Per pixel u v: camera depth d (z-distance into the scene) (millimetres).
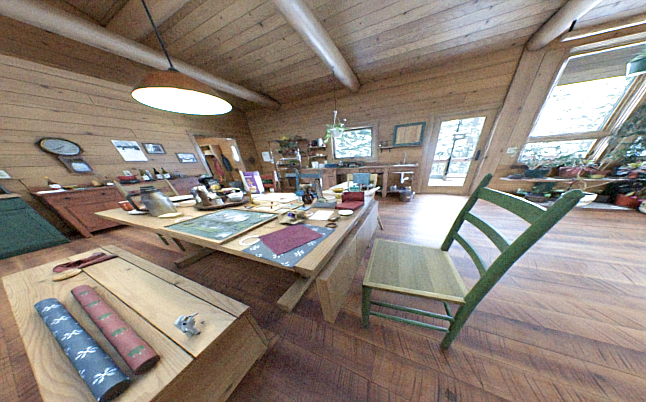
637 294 963
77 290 701
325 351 762
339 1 1922
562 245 1484
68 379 427
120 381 392
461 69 2598
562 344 739
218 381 549
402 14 2007
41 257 1787
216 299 657
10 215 1780
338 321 900
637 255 1297
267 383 662
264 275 1303
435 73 2731
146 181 2704
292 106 3938
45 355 487
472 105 2748
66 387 411
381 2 1905
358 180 1764
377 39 2325
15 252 1848
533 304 936
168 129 3169
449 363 694
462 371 666
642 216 1980
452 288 643
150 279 799
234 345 590
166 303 651
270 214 933
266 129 4537
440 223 2098
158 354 473
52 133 2148
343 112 3568
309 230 696
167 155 3205
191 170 3594
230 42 2521
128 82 2659
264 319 935
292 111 3999
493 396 594
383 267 787
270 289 1155
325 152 4193
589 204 2458
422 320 880
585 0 1526
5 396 666
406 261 822
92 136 2421
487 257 1374
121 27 2237
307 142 4091
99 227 2309
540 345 739
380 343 782
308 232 677
